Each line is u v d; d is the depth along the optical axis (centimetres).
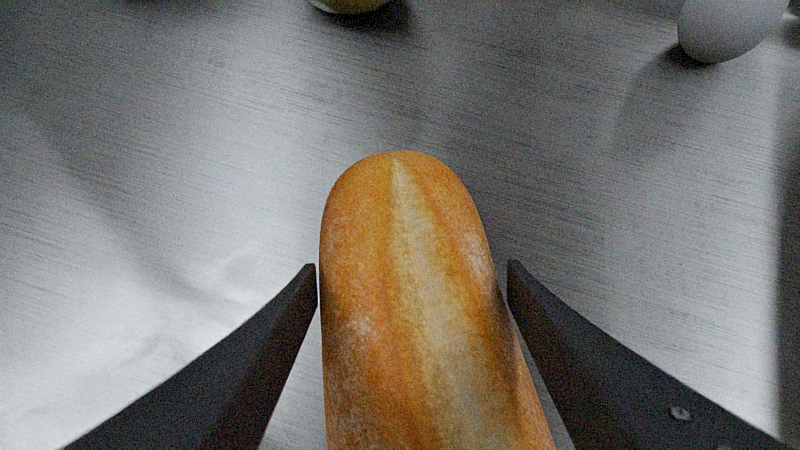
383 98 24.5
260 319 12.3
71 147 22.9
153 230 21.3
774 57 26.2
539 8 27.2
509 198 22.5
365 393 14.4
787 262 21.6
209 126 23.5
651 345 20.0
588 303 20.6
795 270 21.5
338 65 25.2
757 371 19.7
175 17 26.2
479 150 23.4
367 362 14.7
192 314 19.9
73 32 25.6
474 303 15.7
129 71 24.7
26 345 19.3
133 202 21.8
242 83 24.6
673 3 27.6
